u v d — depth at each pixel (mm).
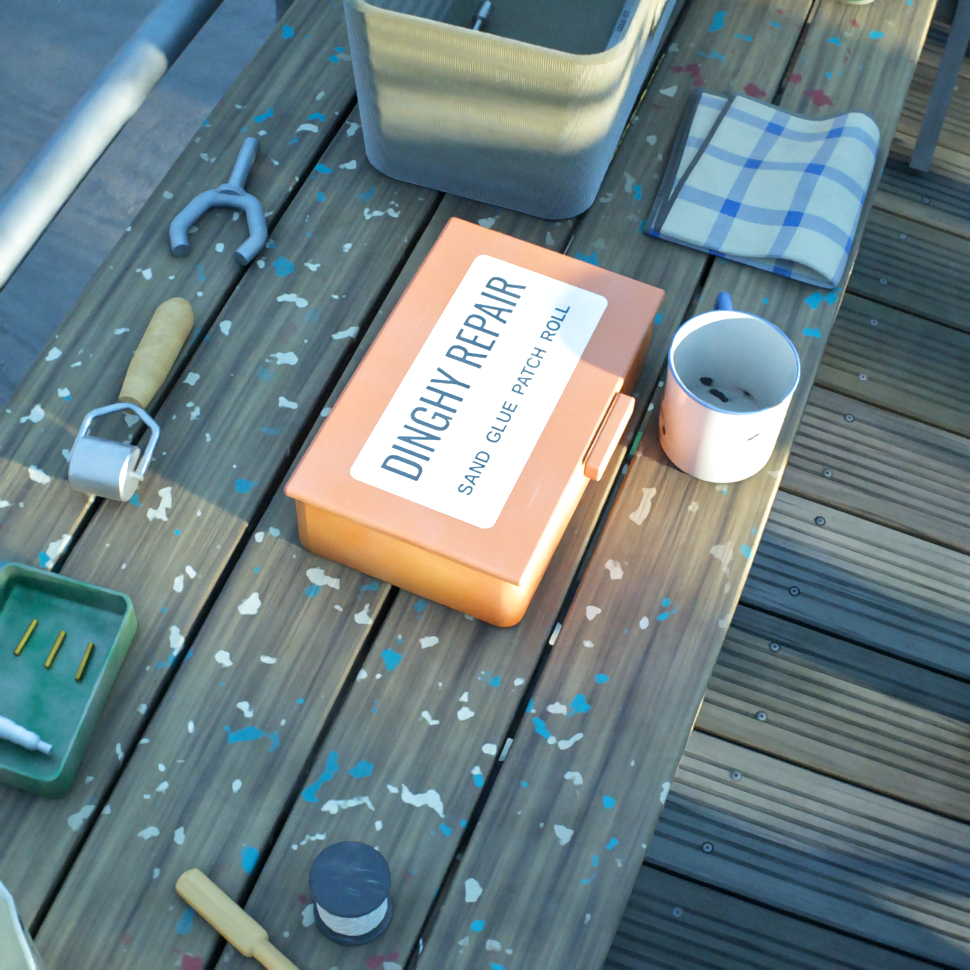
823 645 1610
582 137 1116
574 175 1152
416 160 1186
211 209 1194
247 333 1130
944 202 1960
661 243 1193
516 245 1093
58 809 929
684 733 976
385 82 1125
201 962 883
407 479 985
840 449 1743
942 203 1959
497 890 916
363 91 1147
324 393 1110
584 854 930
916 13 1363
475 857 926
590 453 1002
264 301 1147
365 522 969
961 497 1716
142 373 1068
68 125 1170
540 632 1010
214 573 1023
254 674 985
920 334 1840
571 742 969
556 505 980
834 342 1826
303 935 895
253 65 1284
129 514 1044
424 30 1069
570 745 968
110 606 992
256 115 1251
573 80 1066
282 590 1019
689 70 1302
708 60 1310
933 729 1562
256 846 924
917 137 2031
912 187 1972
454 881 918
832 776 1542
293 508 1052
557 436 1007
